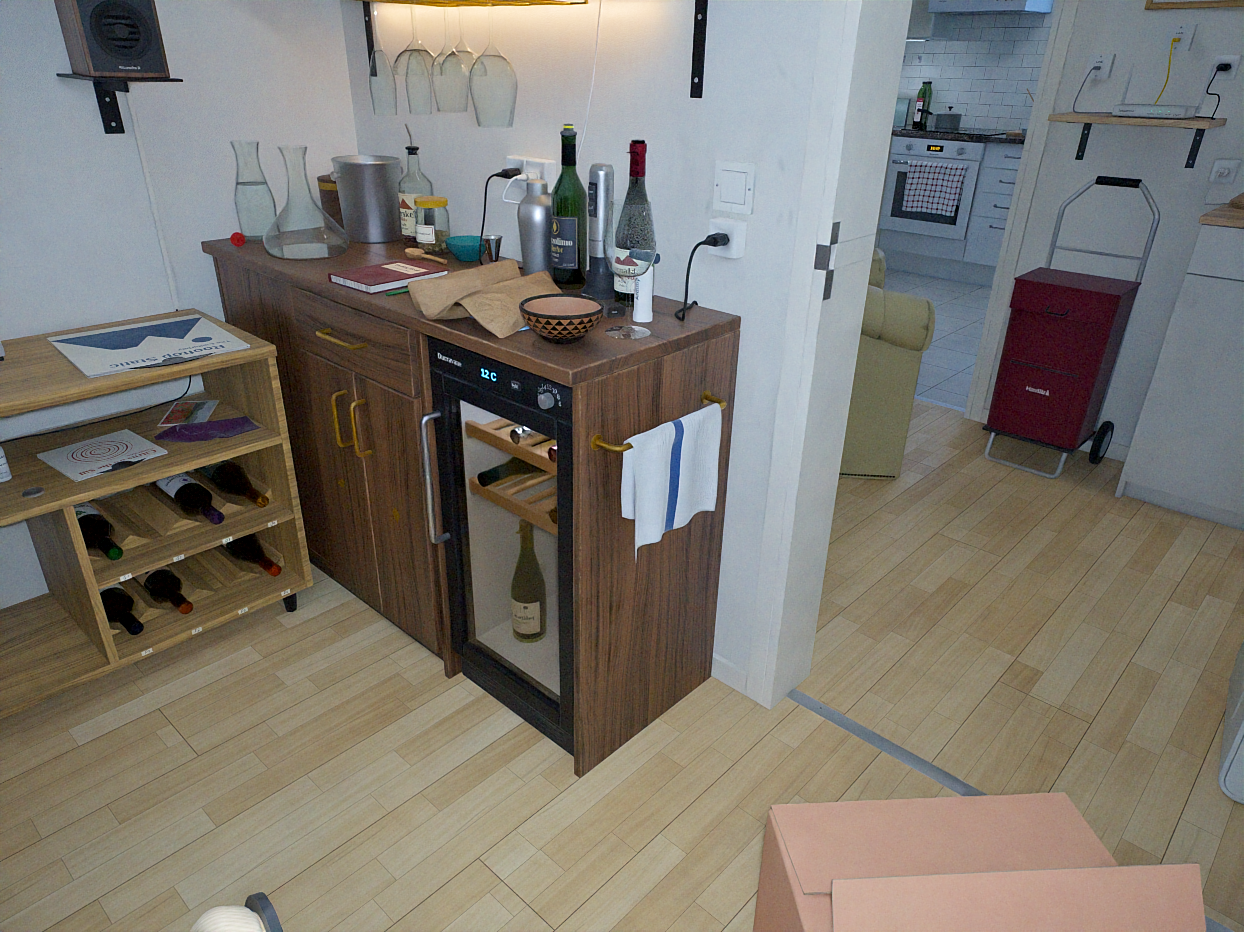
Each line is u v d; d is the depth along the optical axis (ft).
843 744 6.002
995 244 17.748
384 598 6.710
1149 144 9.279
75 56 5.755
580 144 5.669
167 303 6.985
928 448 10.627
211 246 6.839
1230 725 5.782
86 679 6.067
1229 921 4.871
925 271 19.139
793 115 4.758
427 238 6.653
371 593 6.846
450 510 5.782
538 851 5.145
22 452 6.195
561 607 5.234
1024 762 5.899
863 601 7.588
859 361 9.191
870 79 4.570
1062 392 9.481
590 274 5.609
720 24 4.894
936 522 8.923
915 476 9.901
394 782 5.603
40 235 6.219
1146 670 6.830
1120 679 6.721
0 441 6.354
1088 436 9.974
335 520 6.882
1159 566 8.246
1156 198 9.383
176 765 5.708
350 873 4.989
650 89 5.361
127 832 5.227
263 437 6.526
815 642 7.038
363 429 6.076
